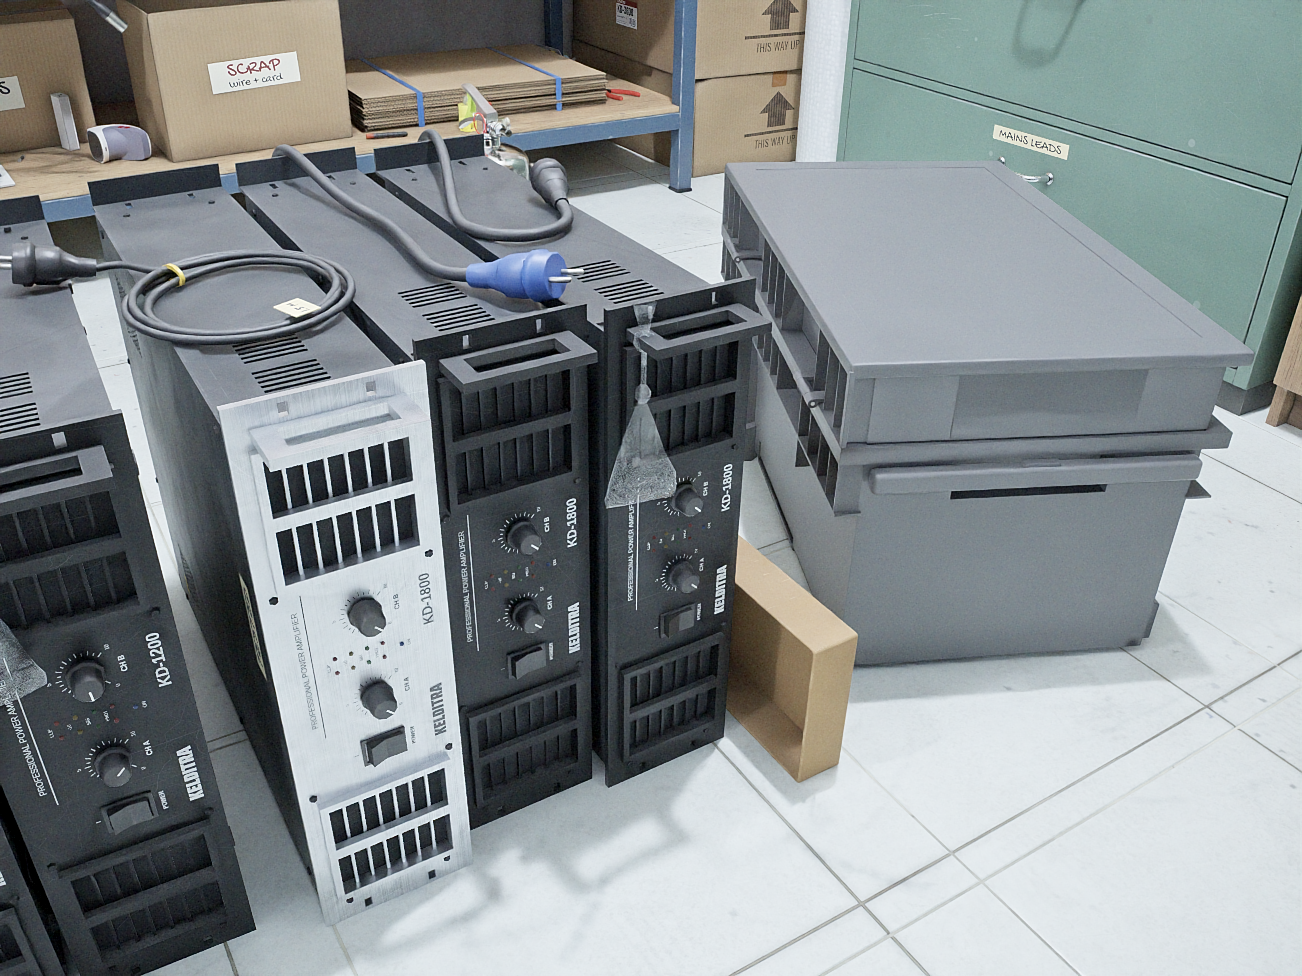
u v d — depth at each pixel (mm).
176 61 2148
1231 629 1353
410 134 2433
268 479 759
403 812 970
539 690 1027
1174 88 1762
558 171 1141
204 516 956
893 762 1158
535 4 3156
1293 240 1667
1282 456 1721
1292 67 1593
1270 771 1151
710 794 1118
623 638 1034
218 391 782
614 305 867
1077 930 985
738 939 974
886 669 1283
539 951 960
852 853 1057
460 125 1921
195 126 2221
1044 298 1224
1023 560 1221
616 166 2989
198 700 1217
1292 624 1363
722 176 2928
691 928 983
